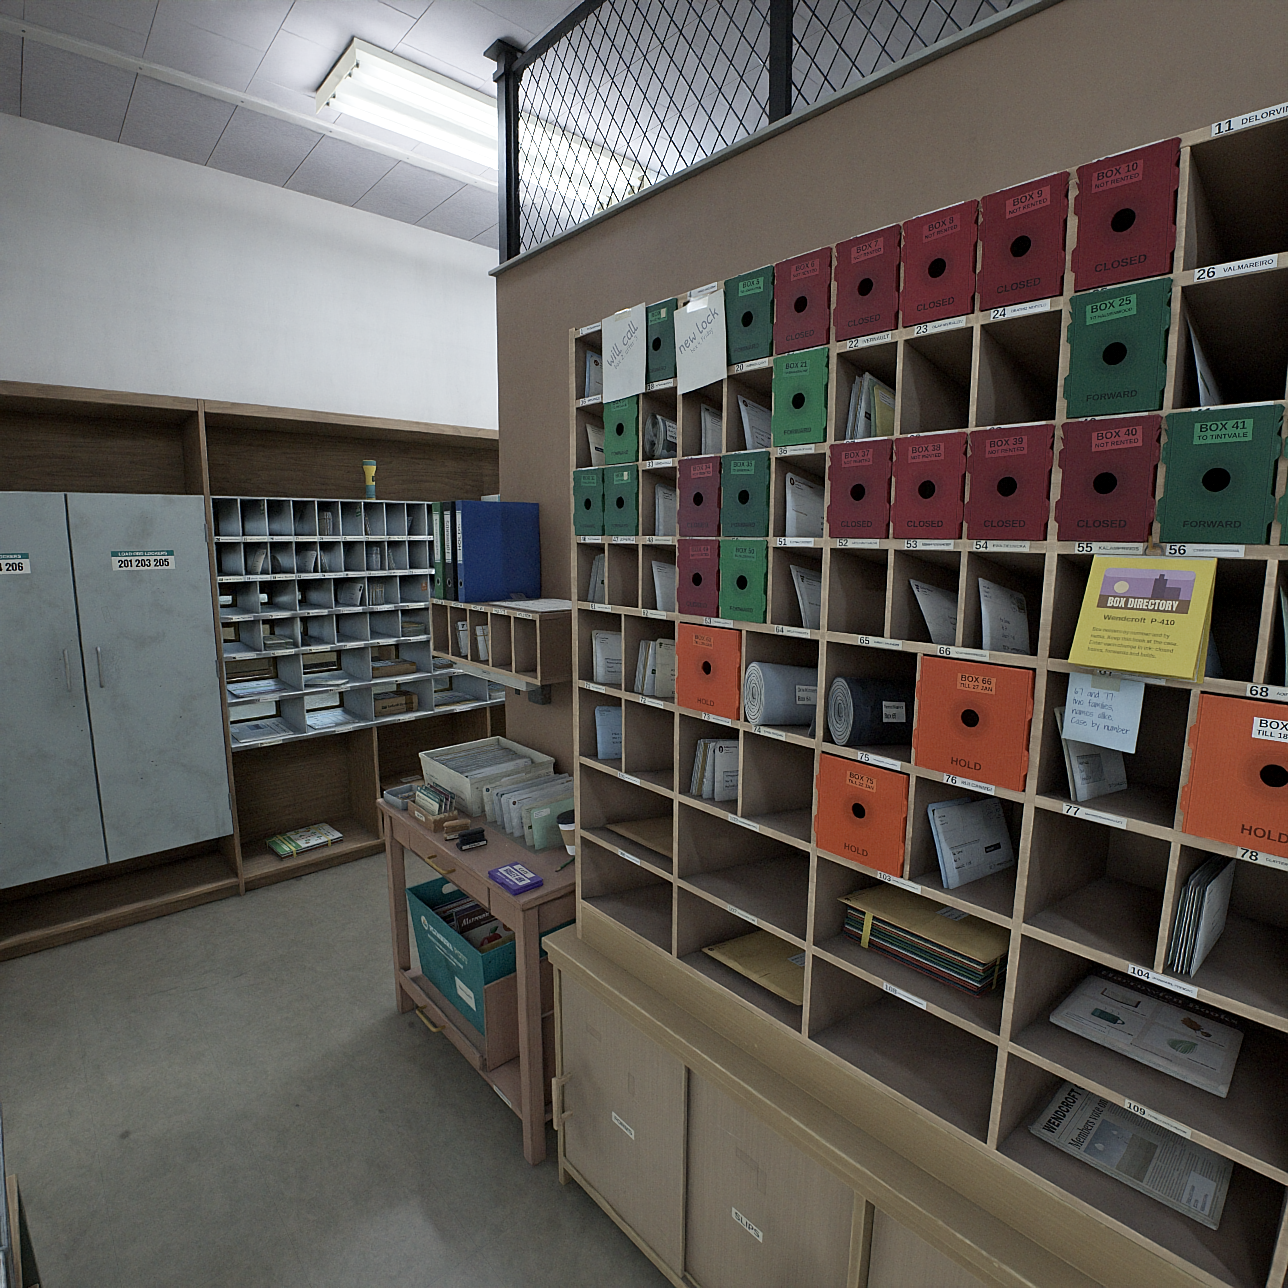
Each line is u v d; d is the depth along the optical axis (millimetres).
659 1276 1421
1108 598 710
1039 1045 855
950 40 1141
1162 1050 851
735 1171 1226
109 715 2556
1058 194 724
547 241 2005
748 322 1104
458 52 2141
